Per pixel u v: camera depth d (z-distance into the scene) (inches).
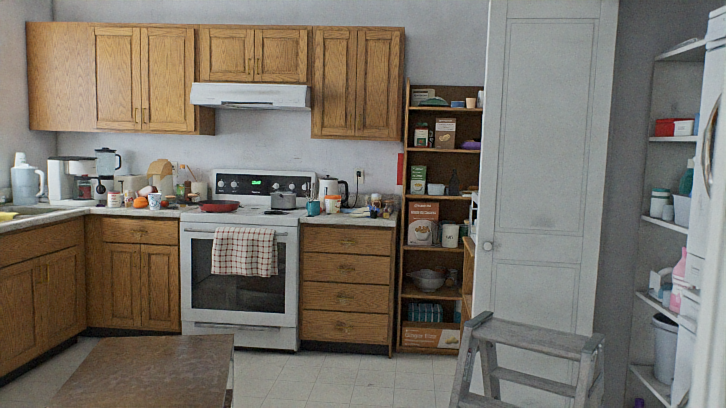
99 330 149.90
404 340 145.91
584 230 94.48
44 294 126.85
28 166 142.87
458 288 151.73
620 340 105.25
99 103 150.65
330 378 128.90
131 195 147.49
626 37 99.11
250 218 137.57
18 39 148.55
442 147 141.88
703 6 97.43
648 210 98.85
